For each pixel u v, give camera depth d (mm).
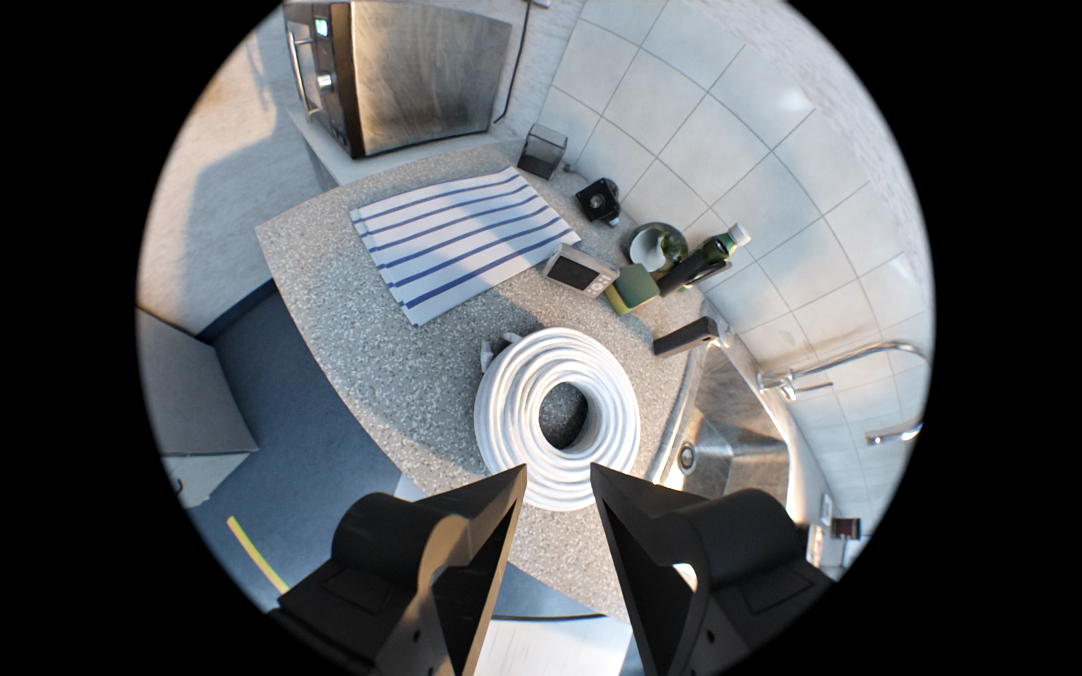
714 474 467
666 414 289
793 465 360
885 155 112
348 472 707
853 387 289
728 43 179
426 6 199
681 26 200
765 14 118
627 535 54
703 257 306
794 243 289
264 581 329
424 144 453
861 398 278
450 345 230
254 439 579
